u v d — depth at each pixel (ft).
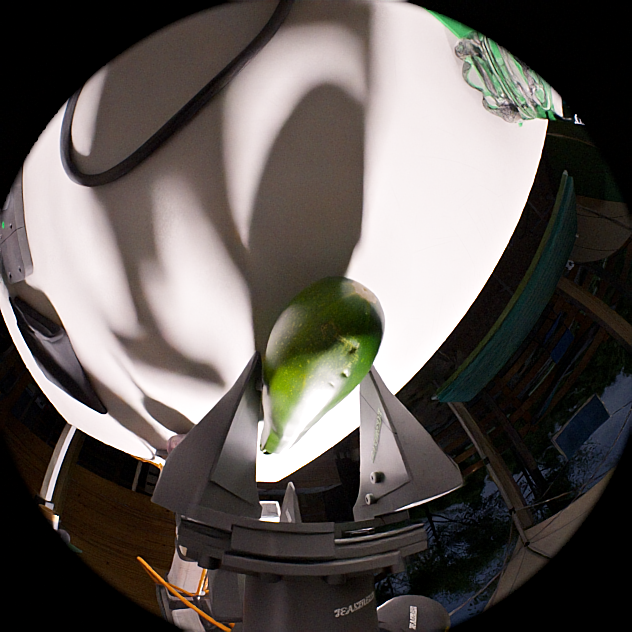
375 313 0.215
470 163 0.224
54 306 0.193
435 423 9.280
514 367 7.027
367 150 0.216
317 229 0.285
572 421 1.365
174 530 1.812
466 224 0.308
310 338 0.209
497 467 2.746
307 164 0.222
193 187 0.204
